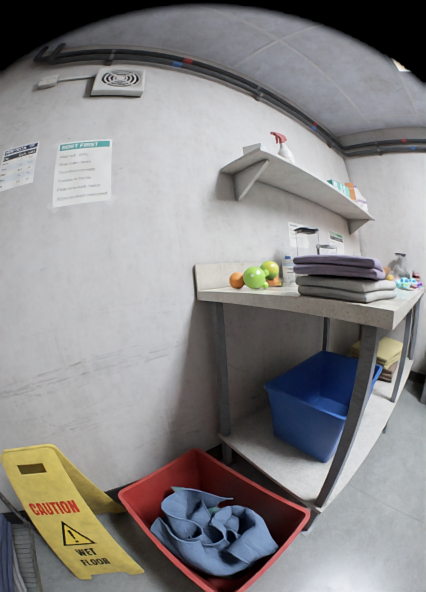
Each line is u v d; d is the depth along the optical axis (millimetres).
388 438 967
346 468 680
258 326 1085
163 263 767
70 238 571
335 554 459
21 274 508
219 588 431
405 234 1197
